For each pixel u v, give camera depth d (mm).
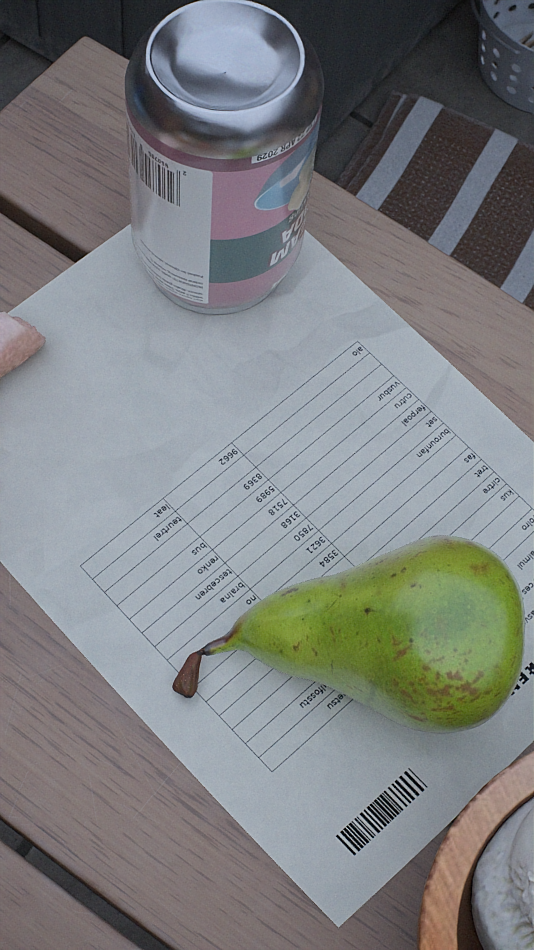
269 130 430
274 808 462
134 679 477
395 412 523
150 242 496
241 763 467
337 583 454
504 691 432
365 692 444
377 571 446
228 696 476
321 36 1257
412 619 427
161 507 502
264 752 469
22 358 510
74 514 499
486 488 513
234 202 456
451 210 1432
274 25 443
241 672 480
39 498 501
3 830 1175
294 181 464
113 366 524
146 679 477
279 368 527
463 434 521
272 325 535
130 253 544
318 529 503
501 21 1553
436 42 1553
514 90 1527
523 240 1423
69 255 557
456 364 533
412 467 515
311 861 455
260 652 464
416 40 1505
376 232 555
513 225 1430
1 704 470
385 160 1449
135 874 450
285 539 500
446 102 1517
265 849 456
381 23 1373
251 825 459
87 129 568
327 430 518
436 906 398
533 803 417
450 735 475
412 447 518
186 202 459
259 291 516
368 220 557
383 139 1460
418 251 553
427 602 427
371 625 435
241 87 439
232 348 530
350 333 535
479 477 515
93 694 474
